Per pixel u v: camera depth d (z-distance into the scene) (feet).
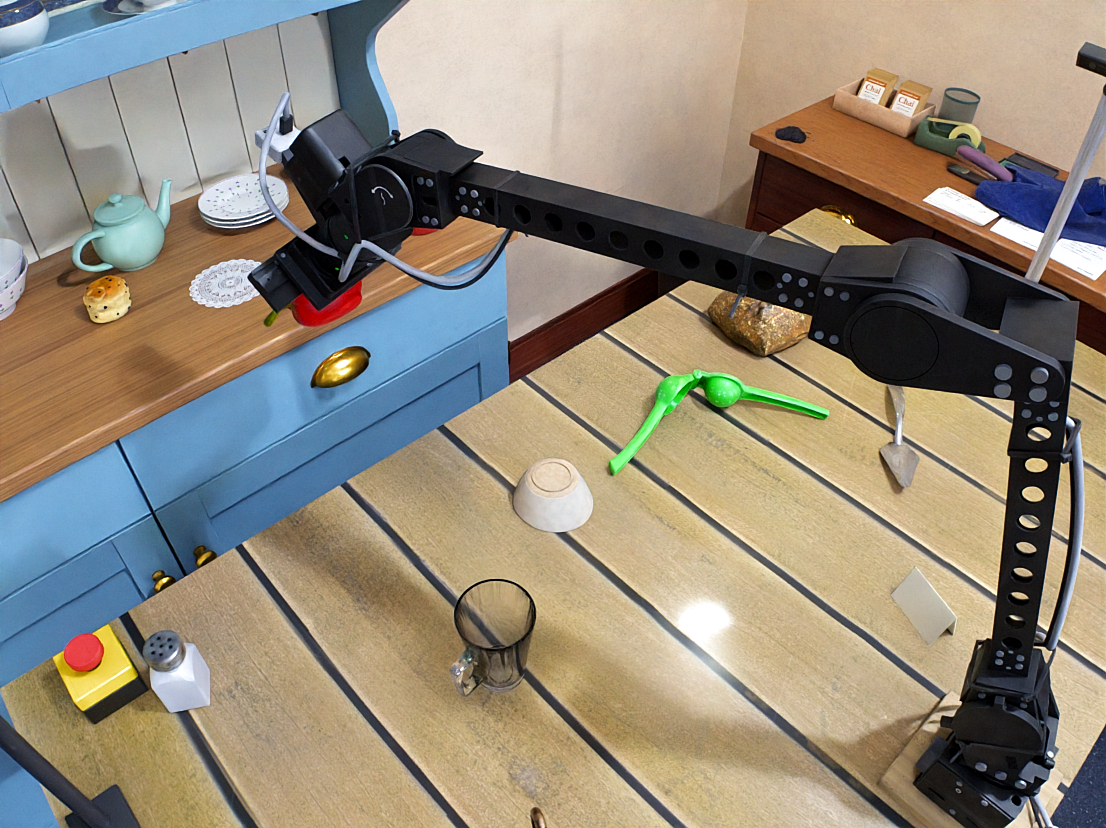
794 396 3.928
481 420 3.785
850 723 2.736
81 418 3.144
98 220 3.686
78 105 3.709
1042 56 5.419
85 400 3.219
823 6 6.498
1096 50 3.413
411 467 3.571
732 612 3.062
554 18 5.610
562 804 2.539
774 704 2.792
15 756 1.966
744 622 3.031
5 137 3.538
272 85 4.390
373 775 2.594
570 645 2.958
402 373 4.276
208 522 3.839
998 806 2.259
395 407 4.365
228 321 3.597
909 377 1.630
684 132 7.397
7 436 3.064
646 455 3.639
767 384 3.987
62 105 3.654
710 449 3.670
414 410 4.529
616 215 1.893
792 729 2.724
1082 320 4.765
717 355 4.139
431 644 2.951
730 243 1.792
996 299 1.684
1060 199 3.862
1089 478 3.557
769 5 6.862
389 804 2.527
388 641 2.956
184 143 4.211
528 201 1.976
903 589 3.063
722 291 4.537
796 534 3.330
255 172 4.603
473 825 2.486
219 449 3.659
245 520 4.047
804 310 1.765
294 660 2.889
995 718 2.108
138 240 3.754
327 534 3.301
